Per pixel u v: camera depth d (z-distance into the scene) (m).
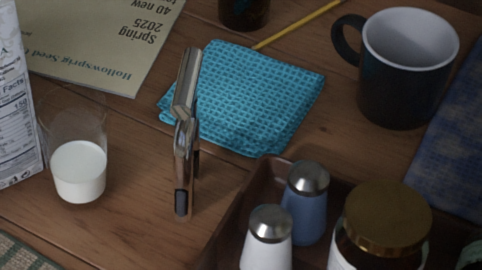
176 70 1.019
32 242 0.864
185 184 0.837
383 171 0.915
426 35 0.952
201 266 0.809
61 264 0.847
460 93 0.981
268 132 0.939
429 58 0.963
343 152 0.933
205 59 1.013
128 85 0.998
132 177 0.916
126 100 0.989
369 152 0.932
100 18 1.075
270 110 0.960
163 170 0.921
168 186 0.907
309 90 0.979
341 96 0.987
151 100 0.988
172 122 0.957
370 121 0.959
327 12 1.081
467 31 1.054
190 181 0.838
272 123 0.948
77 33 1.058
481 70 1.004
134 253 0.853
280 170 0.893
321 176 0.798
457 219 0.873
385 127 0.951
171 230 0.871
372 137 0.946
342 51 0.993
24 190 0.907
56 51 1.037
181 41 1.051
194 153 0.871
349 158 0.927
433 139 0.937
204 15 1.081
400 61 0.986
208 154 0.935
